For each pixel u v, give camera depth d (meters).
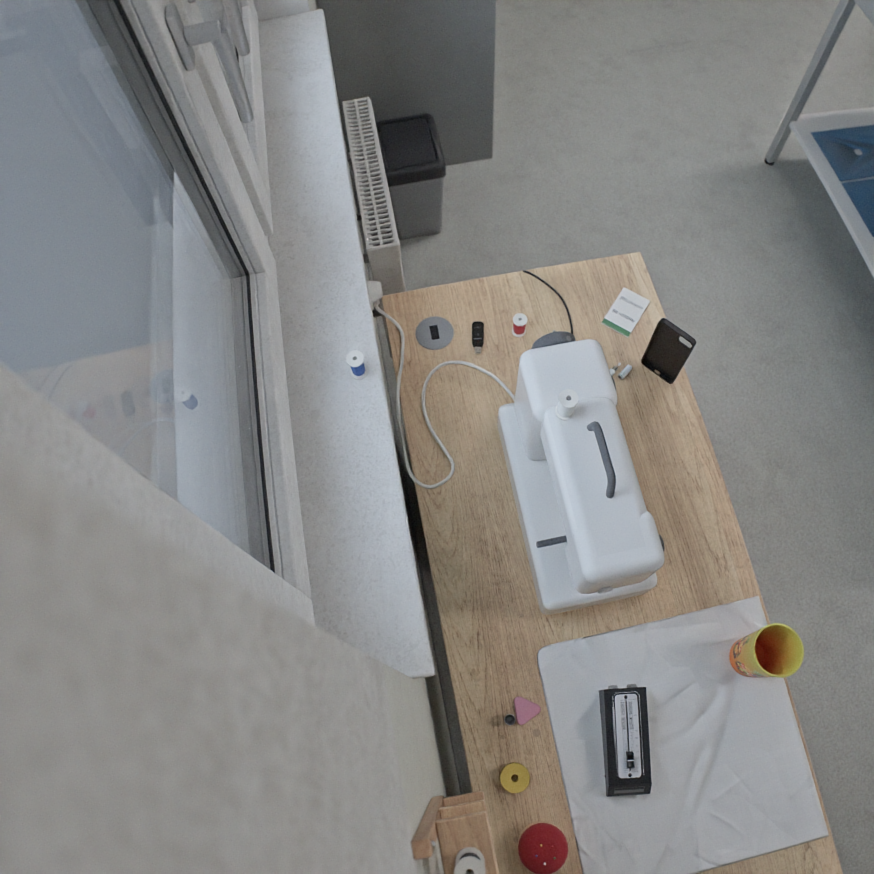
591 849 0.977
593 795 1.007
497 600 1.134
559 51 2.698
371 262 1.449
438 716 1.327
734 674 1.063
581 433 0.940
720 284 2.221
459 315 1.347
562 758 1.032
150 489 0.429
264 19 1.408
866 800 1.606
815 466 1.963
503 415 1.171
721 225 2.315
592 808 1.000
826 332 2.134
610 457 0.889
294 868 0.210
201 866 0.143
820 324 2.147
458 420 1.262
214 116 0.798
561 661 1.089
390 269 1.484
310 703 0.287
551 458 0.955
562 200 2.384
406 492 1.918
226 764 0.174
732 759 1.013
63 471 0.322
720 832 0.973
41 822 0.093
